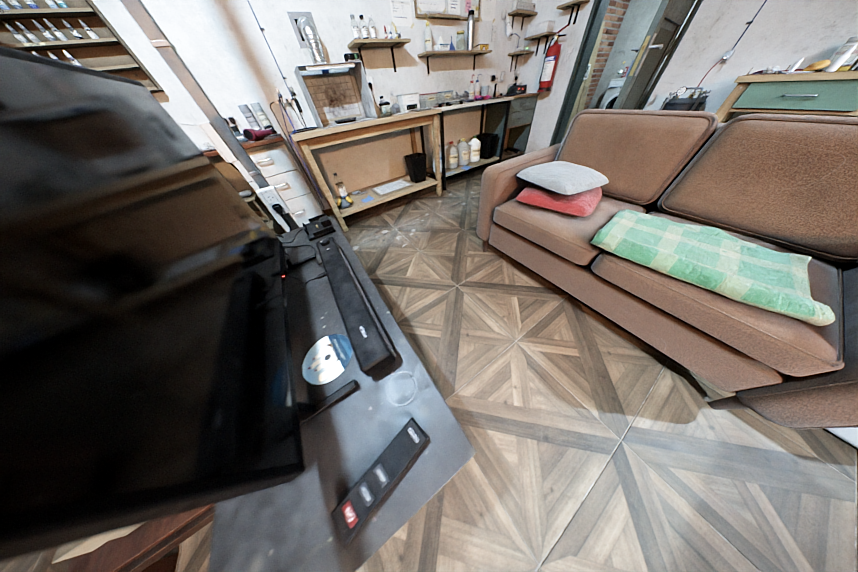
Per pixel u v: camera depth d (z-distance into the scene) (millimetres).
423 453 289
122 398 126
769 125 538
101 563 379
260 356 276
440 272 1276
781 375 458
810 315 395
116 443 113
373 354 351
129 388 132
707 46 1284
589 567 451
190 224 281
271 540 238
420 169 1941
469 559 480
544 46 2034
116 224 181
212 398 183
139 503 109
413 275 1280
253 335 286
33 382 97
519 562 468
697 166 677
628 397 693
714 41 1253
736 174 609
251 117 1321
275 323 361
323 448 304
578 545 476
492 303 1060
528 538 494
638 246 604
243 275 345
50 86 183
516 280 1162
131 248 183
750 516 471
